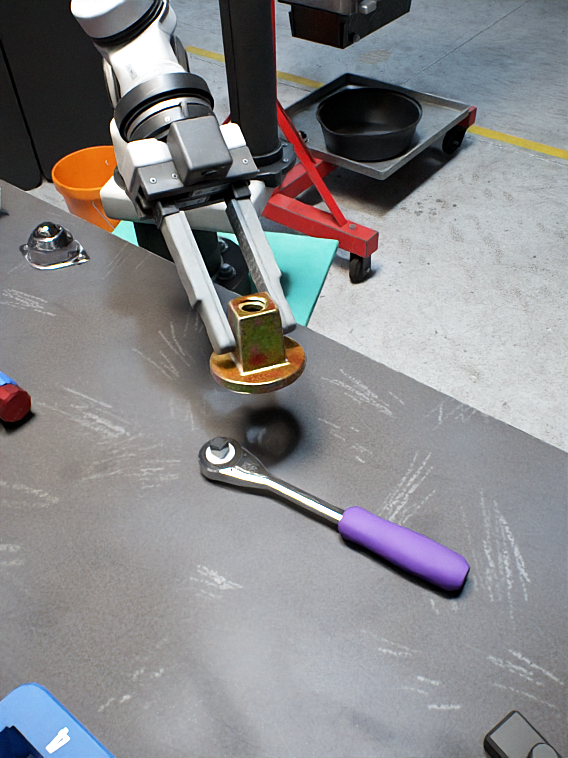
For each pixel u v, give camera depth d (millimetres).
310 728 390
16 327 642
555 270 2131
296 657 418
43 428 554
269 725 393
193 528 484
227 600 446
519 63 3188
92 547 477
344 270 2179
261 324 465
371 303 2062
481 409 1756
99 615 443
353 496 496
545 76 3081
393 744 383
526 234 2268
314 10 2028
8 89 2363
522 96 2957
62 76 2417
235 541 475
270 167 816
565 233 2262
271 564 462
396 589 446
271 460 522
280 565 461
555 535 468
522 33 3429
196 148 461
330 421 546
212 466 501
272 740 387
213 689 408
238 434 541
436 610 435
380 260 2206
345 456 522
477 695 399
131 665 420
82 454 534
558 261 2161
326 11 1982
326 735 388
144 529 485
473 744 381
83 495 507
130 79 487
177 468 521
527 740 369
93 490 510
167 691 408
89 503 502
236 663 417
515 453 517
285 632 429
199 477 514
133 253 715
